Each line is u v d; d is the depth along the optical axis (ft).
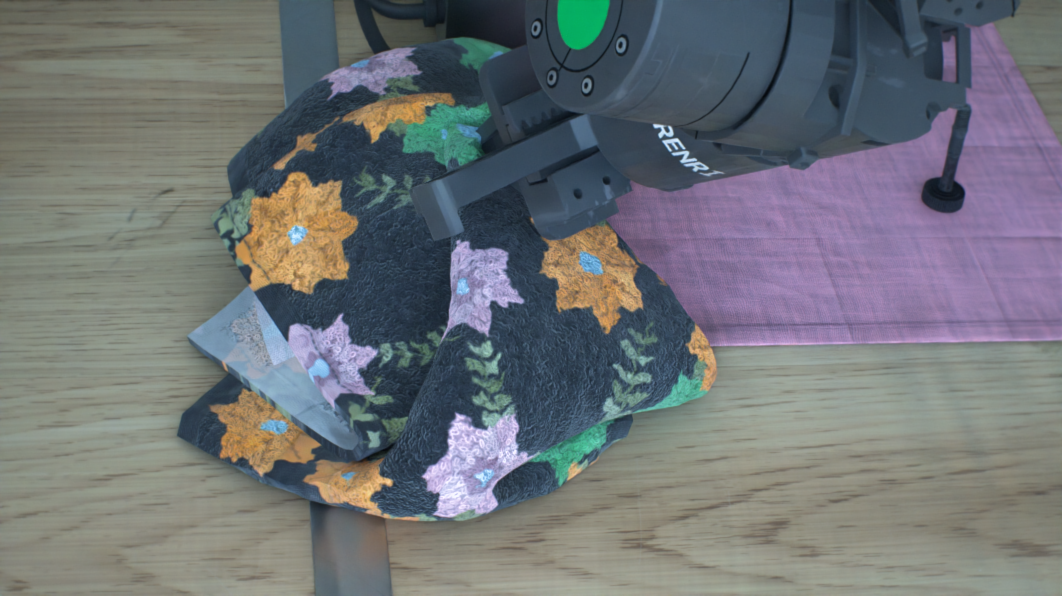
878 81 1.845
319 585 2.133
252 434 2.257
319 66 2.884
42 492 2.205
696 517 2.263
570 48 1.768
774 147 1.842
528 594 2.154
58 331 2.411
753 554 2.226
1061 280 2.642
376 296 2.284
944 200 2.722
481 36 2.856
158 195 2.630
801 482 2.319
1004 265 2.656
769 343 2.493
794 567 2.215
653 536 2.235
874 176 2.786
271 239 2.340
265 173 2.372
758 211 2.700
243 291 2.424
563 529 2.232
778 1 1.732
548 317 2.215
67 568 2.124
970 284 2.618
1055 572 2.239
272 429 2.267
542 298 2.221
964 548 2.258
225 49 2.906
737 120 1.787
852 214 2.714
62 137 2.712
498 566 2.181
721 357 2.476
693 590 2.177
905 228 2.700
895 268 2.631
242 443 2.245
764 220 2.686
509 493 2.212
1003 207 2.757
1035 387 2.481
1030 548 2.265
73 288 2.474
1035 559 2.252
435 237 2.026
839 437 2.383
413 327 2.269
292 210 2.345
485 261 2.210
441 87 2.554
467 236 2.236
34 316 2.428
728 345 2.487
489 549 2.199
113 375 2.360
